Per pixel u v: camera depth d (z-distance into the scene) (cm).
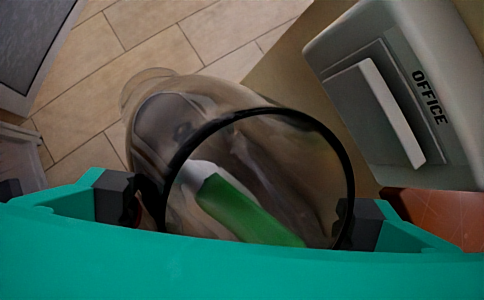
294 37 26.0
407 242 9.2
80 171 125.4
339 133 28.8
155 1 132.4
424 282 5.6
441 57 11.5
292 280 5.5
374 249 10.3
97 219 10.0
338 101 17.3
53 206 8.5
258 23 139.8
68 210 9.0
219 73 136.2
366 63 13.3
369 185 29.1
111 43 128.9
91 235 5.9
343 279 5.7
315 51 17.7
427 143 13.6
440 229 23.7
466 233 24.2
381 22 12.3
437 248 8.3
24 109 109.2
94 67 127.5
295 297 5.2
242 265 5.8
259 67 35.5
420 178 15.7
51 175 123.2
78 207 9.3
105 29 128.5
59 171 123.9
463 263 6.2
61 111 124.6
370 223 10.0
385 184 19.2
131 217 11.1
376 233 10.1
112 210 9.9
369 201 11.1
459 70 11.7
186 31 134.4
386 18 11.9
